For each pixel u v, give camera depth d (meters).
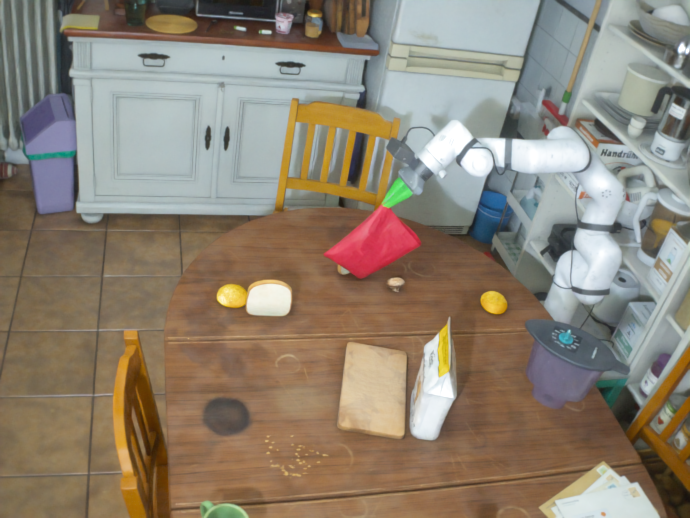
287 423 1.483
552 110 3.119
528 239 2.872
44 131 2.905
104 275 2.902
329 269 1.937
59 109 2.999
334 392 1.577
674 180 2.081
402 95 2.989
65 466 2.143
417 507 1.365
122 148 2.981
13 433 2.201
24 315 2.635
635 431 1.911
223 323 1.695
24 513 1.983
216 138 3.031
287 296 1.706
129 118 2.905
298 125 3.099
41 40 2.974
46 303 2.709
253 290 1.677
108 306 2.758
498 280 2.028
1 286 2.738
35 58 3.129
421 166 1.729
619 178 2.462
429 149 1.718
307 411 1.519
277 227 2.056
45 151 2.960
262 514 1.296
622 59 2.442
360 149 3.208
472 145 1.696
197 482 1.327
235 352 1.625
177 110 2.932
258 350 1.643
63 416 2.295
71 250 2.994
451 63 2.984
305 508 1.322
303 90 2.991
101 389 2.418
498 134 3.214
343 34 2.931
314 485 1.369
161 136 2.988
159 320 2.746
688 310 2.004
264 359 1.623
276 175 3.230
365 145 3.213
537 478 1.469
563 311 2.048
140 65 2.768
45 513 1.998
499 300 1.894
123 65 2.752
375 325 1.782
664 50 2.201
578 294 1.936
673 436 2.096
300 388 1.570
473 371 1.706
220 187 3.193
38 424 2.249
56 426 2.257
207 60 2.819
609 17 2.328
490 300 1.892
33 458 2.142
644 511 1.428
